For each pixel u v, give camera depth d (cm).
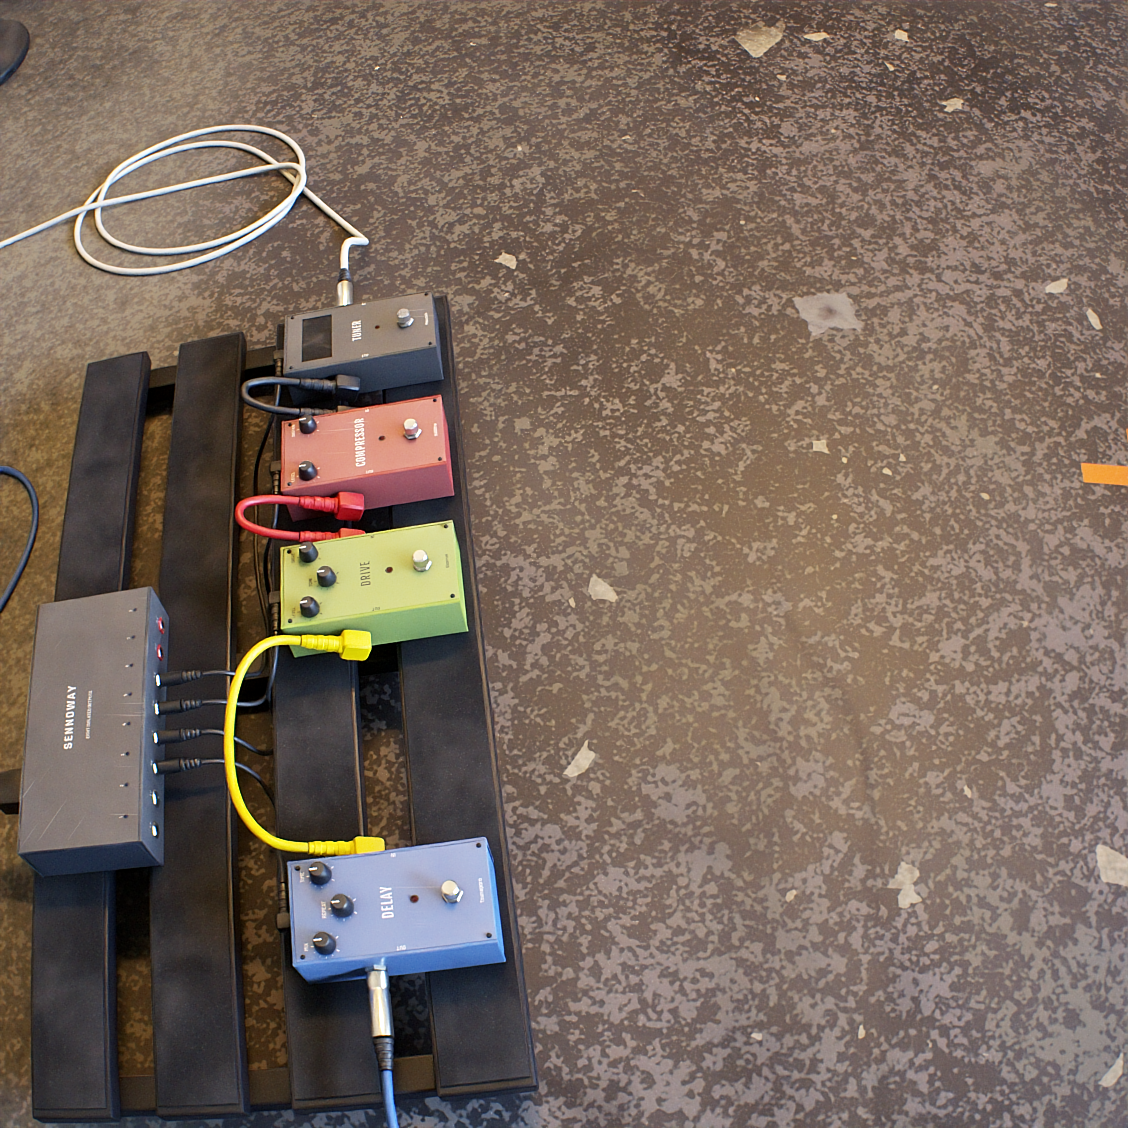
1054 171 117.5
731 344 106.2
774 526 95.5
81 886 78.1
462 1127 72.6
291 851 74.8
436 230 117.2
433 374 99.1
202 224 121.3
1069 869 78.5
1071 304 106.8
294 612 84.2
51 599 96.8
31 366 112.3
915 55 130.0
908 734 85.2
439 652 86.3
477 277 113.0
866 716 86.2
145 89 138.0
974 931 76.9
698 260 112.2
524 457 100.9
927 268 110.1
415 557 84.6
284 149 127.2
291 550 87.0
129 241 121.2
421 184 121.4
